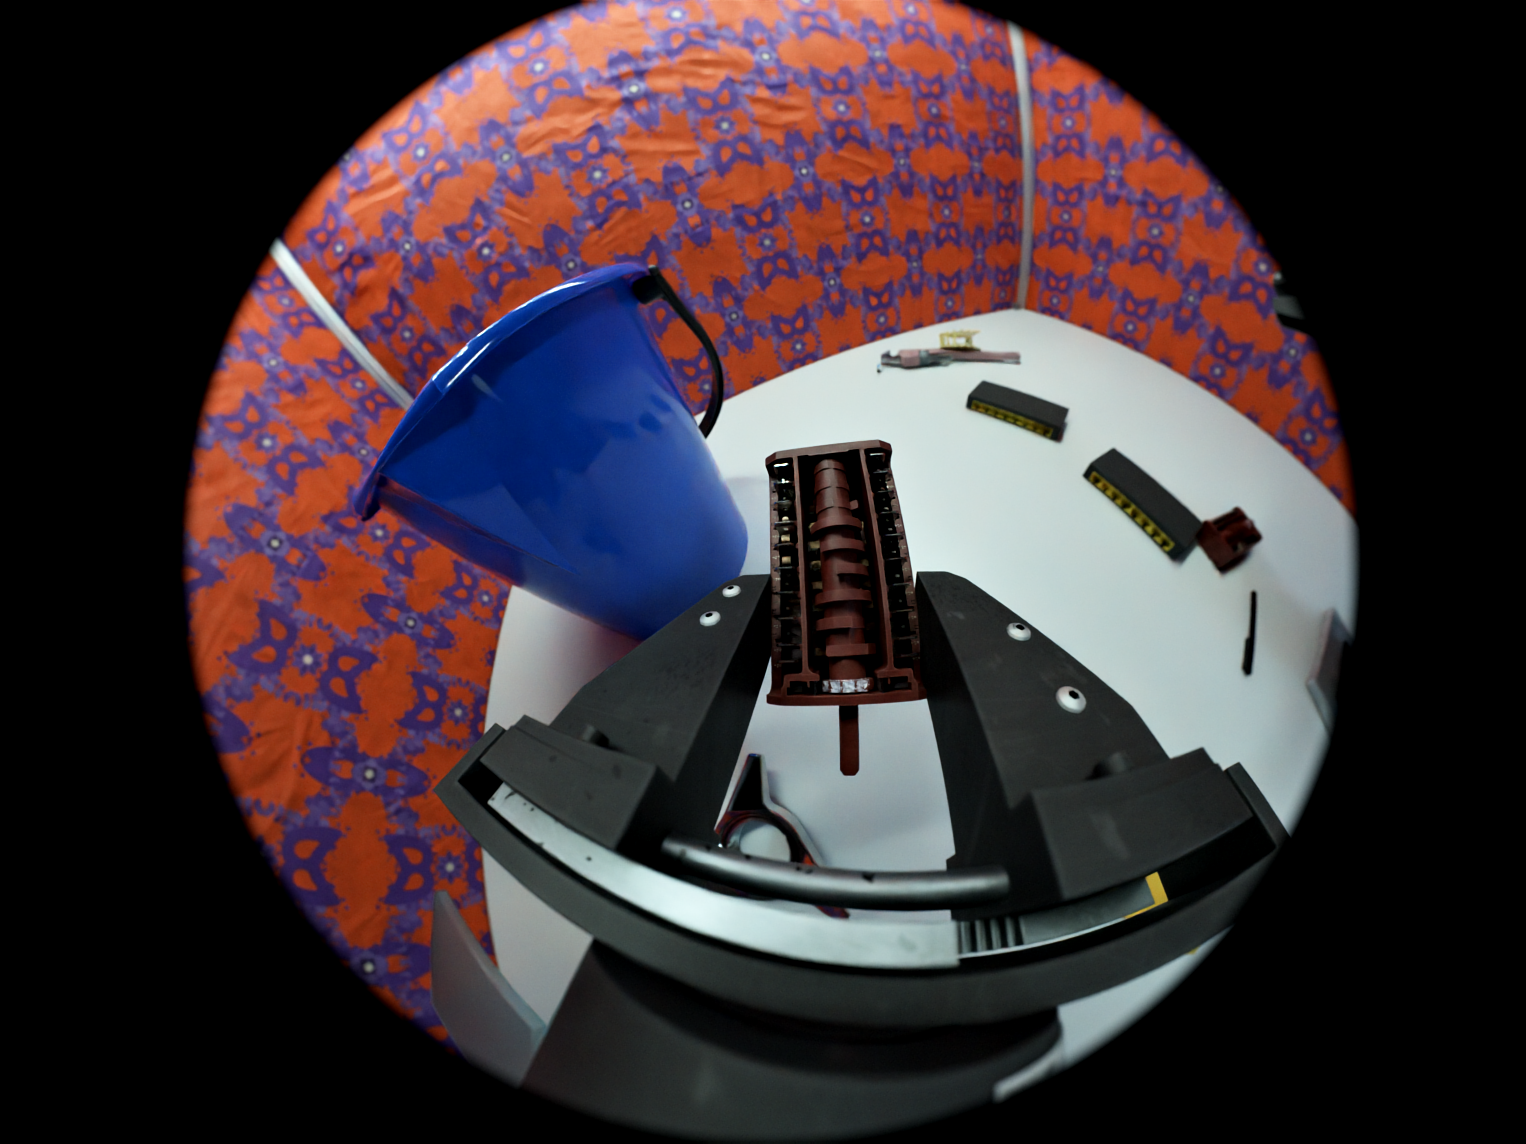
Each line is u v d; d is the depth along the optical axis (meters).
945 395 0.366
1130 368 0.277
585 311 0.101
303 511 0.116
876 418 0.378
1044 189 0.227
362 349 0.178
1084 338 0.363
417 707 0.213
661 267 0.340
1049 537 0.210
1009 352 0.367
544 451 0.114
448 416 0.075
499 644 0.387
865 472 0.094
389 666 0.197
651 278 0.131
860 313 0.490
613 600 0.204
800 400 0.471
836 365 0.518
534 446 0.110
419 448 0.069
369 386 0.210
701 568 0.244
